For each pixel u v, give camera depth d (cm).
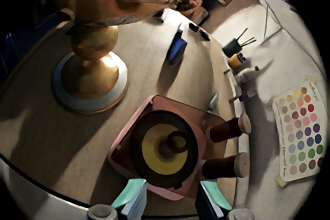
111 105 19.4
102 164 15.9
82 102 16.6
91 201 12.8
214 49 52.1
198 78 34.3
